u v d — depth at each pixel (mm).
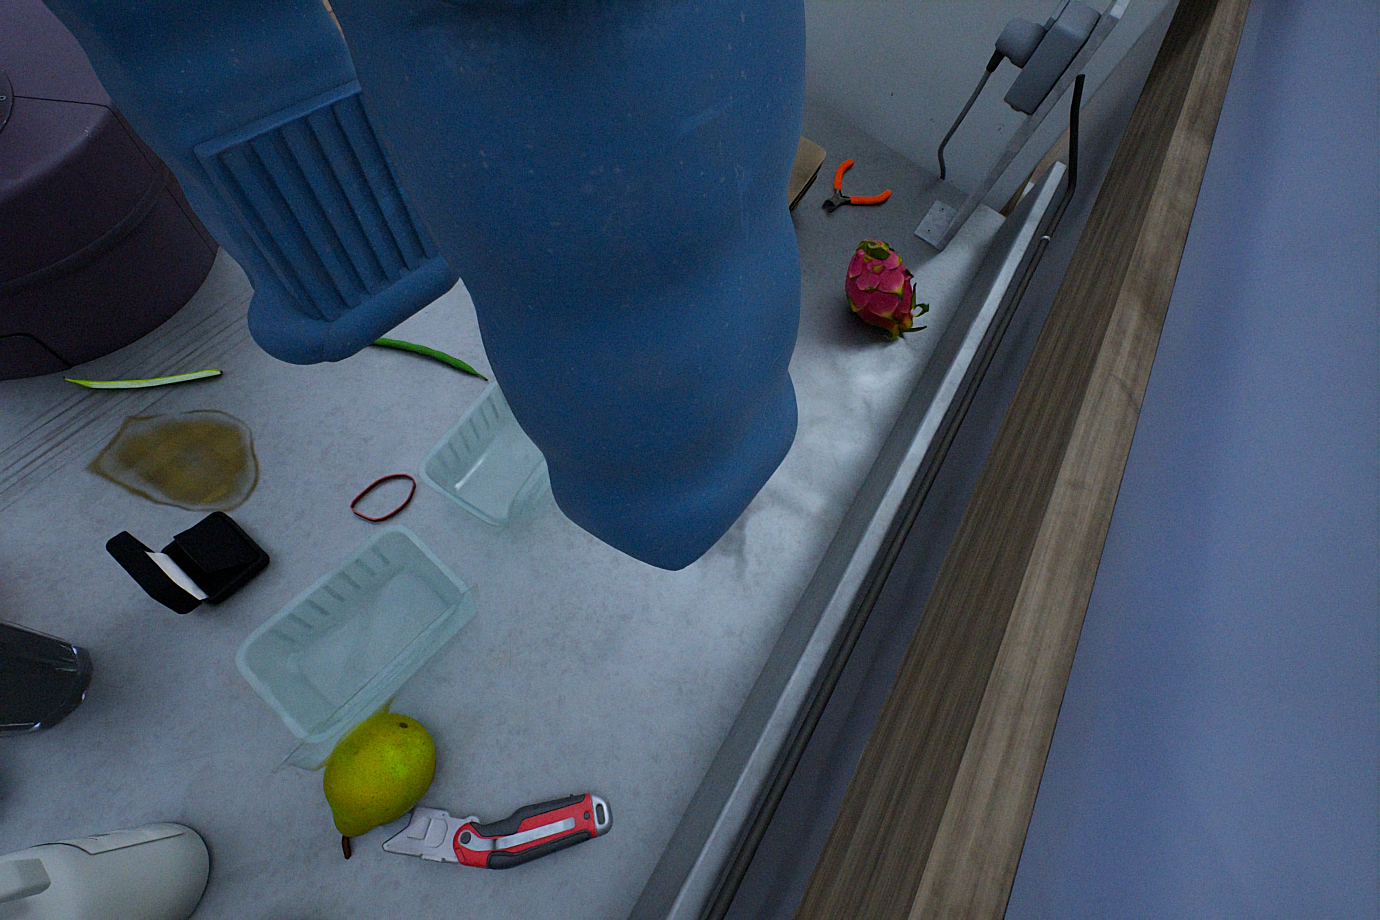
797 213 798
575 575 534
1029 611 317
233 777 426
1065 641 314
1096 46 580
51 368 520
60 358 518
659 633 526
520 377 60
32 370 514
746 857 358
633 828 459
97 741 421
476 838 420
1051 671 305
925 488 497
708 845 378
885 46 921
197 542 460
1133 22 750
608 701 495
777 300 64
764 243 59
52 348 508
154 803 412
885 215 831
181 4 84
